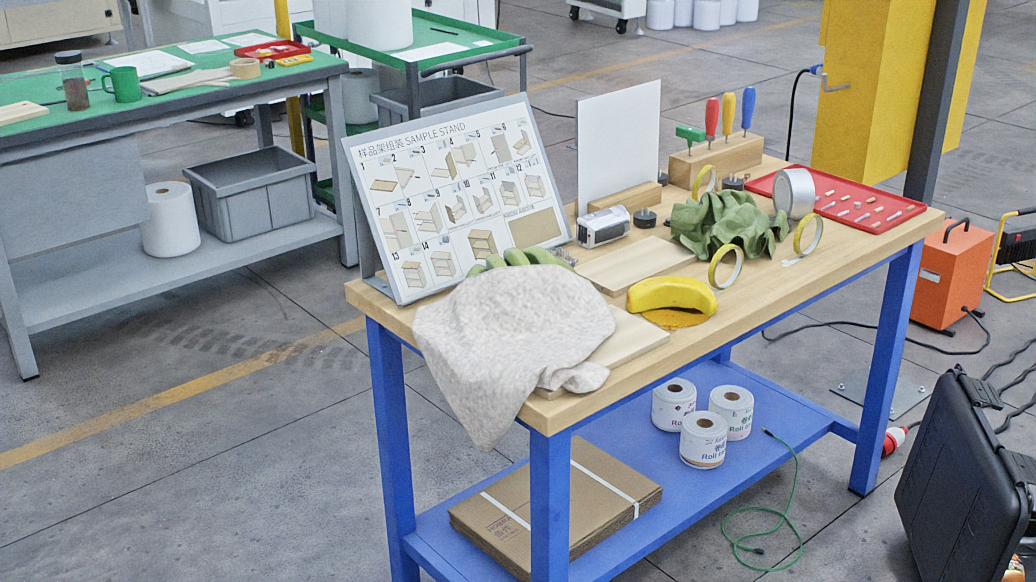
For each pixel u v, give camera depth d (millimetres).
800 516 2484
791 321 3365
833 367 3102
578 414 1559
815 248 2010
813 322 3357
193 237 3499
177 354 3227
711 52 6598
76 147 2975
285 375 3105
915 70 2483
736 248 1848
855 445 2742
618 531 2184
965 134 5066
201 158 4893
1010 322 3337
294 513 2522
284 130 5260
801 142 4981
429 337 1722
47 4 6645
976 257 3236
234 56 3502
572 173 4634
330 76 3389
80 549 2409
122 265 3415
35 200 2951
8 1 4632
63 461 2724
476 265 1805
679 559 2355
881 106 2434
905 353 3170
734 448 2446
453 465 2690
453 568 2089
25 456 2745
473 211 1929
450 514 2193
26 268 3405
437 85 3724
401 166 1849
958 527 1966
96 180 3051
